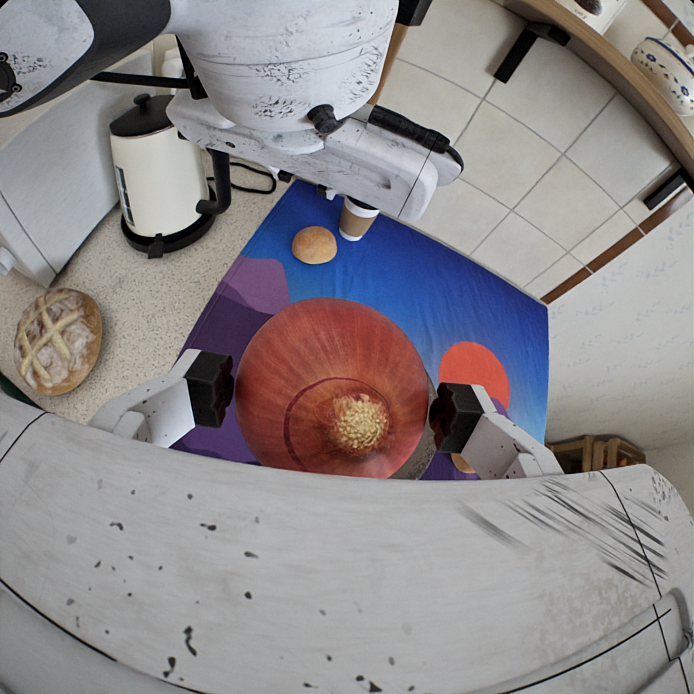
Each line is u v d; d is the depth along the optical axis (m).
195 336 0.410
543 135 0.335
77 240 0.373
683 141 0.122
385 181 0.175
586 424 1.118
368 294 0.511
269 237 0.499
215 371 0.082
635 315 0.545
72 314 0.299
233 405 0.394
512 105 0.315
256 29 0.054
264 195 0.533
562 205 0.424
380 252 0.552
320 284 0.492
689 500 0.742
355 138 0.143
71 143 0.252
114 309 0.386
